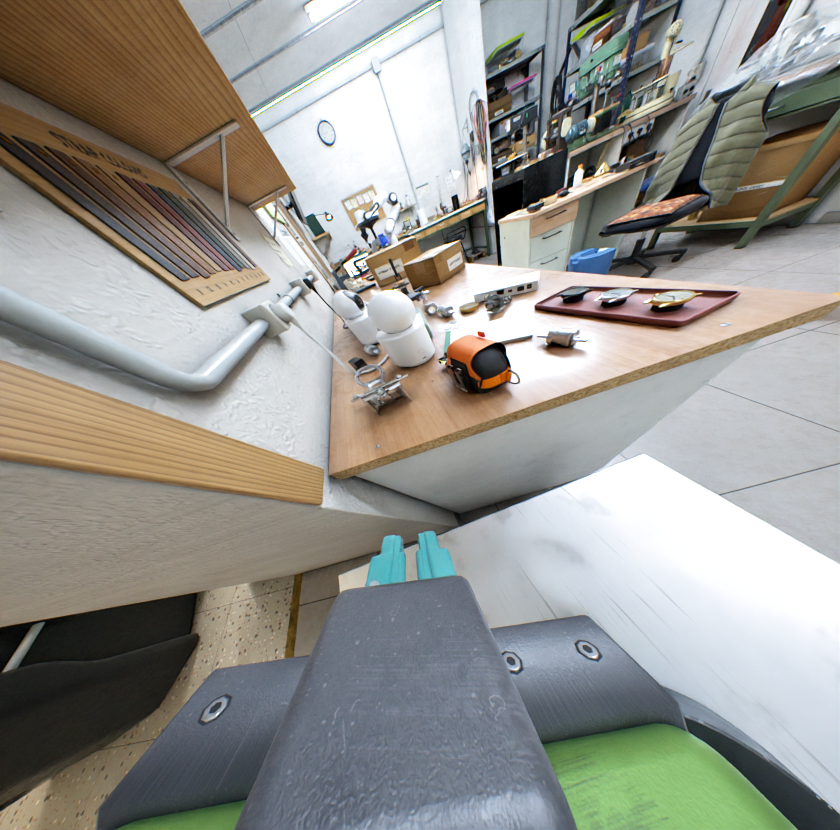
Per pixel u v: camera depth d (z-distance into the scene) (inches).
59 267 6.20
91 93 9.55
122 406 5.40
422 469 14.85
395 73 100.12
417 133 115.52
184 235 12.16
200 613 39.90
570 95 98.46
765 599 7.98
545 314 14.89
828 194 54.70
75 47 8.00
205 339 9.50
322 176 120.36
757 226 57.12
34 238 6.07
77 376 5.24
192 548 10.60
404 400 13.41
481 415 10.41
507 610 10.04
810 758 6.02
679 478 11.30
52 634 28.17
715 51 71.99
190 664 34.50
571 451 19.65
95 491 5.02
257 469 7.73
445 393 12.53
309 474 9.95
